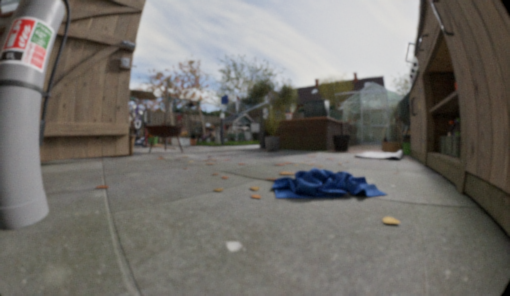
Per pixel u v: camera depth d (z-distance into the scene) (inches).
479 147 9.30
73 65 38.01
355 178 24.93
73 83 39.40
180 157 66.48
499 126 5.12
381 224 12.06
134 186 23.86
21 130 6.93
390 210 14.39
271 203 19.04
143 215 14.54
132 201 17.73
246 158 63.86
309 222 14.10
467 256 4.23
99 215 12.83
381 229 11.28
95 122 48.25
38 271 3.48
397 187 21.39
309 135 108.35
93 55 43.69
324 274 7.67
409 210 13.46
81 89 42.35
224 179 30.75
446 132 31.31
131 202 17.39
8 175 5.30
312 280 7.35
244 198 20.79
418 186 20.32
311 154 78.84
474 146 10.53
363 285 6.23
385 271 6.73
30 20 4.44
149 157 65.00
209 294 6.54
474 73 8.43
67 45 33.95
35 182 8.67
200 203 18.80
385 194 18.85
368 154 65.81
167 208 16.80
